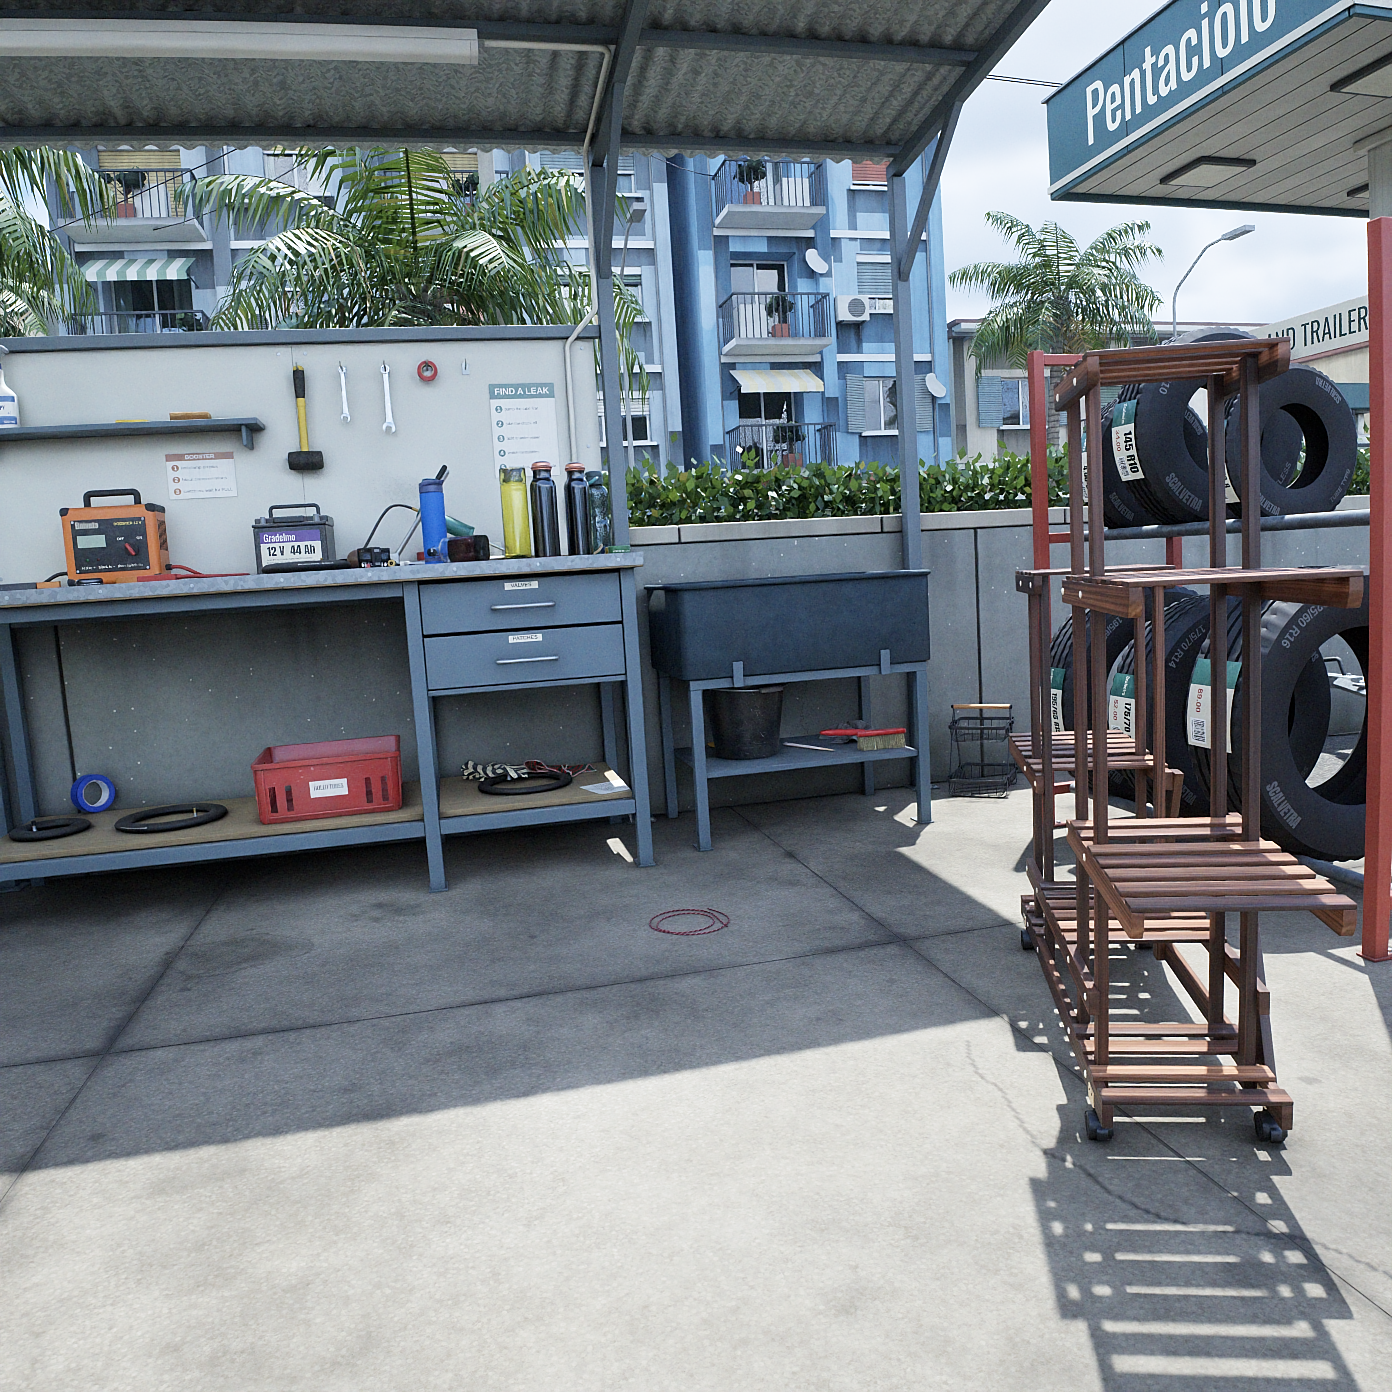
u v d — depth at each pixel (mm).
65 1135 1645
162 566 3043
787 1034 1888
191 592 2637
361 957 2411
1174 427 2597
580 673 2941
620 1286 1231
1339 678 3969
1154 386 2572
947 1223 1313
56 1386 1094
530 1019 2018
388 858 3290
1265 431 2671
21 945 2610
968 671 3911
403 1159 1538
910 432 3685
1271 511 2414
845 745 3474
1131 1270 1197
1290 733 2723
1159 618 1906
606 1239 1324
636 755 2996
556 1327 1166
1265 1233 1241
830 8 2774
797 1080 1715
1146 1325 1106
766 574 3690
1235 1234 1244
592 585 2925
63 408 3089
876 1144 1508
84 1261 1316
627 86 3078
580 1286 1235
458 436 3370
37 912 2894
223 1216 1409
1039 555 3088
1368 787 2005
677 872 2956
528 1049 1888
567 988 2162
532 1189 1445
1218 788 1581
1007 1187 1380
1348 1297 1118
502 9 2662
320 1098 1739
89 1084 1823
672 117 3277
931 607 3850
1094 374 1335
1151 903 1215
